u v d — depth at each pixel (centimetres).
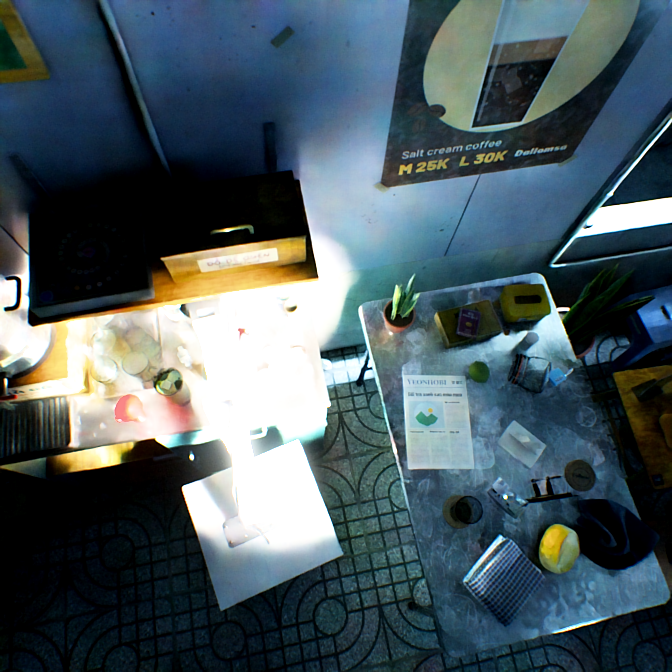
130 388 153.1
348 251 166.1
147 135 107.5
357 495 222.4
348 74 103.5
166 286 116.4
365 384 241.0
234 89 101.4
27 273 143.0
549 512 151.6
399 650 201.6
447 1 93.0
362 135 119.8
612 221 191.0
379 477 225.6
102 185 118.0
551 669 201.6
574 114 127.1
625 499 154.0
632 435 187.1
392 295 203.3
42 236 115.4
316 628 203.1
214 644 199.5
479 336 167.0
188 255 107.0
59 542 210.2
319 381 156.9
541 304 169.0
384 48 99.6
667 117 134.6
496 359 168.7
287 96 105.5
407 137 123.2
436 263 185.8
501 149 134.0
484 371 160.6
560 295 239.6
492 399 163.6
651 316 224.1
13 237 128.2
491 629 139.6
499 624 140.2
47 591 203.5
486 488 153.3
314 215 144.7
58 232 116.0
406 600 208.2
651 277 241.5
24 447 143.7
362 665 199.2
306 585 208.6
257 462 144.4
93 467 179.3
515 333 172.4
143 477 212.9
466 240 174.8
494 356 169.0
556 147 137.8
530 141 133.3
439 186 143.8
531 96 118.7
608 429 238.4
